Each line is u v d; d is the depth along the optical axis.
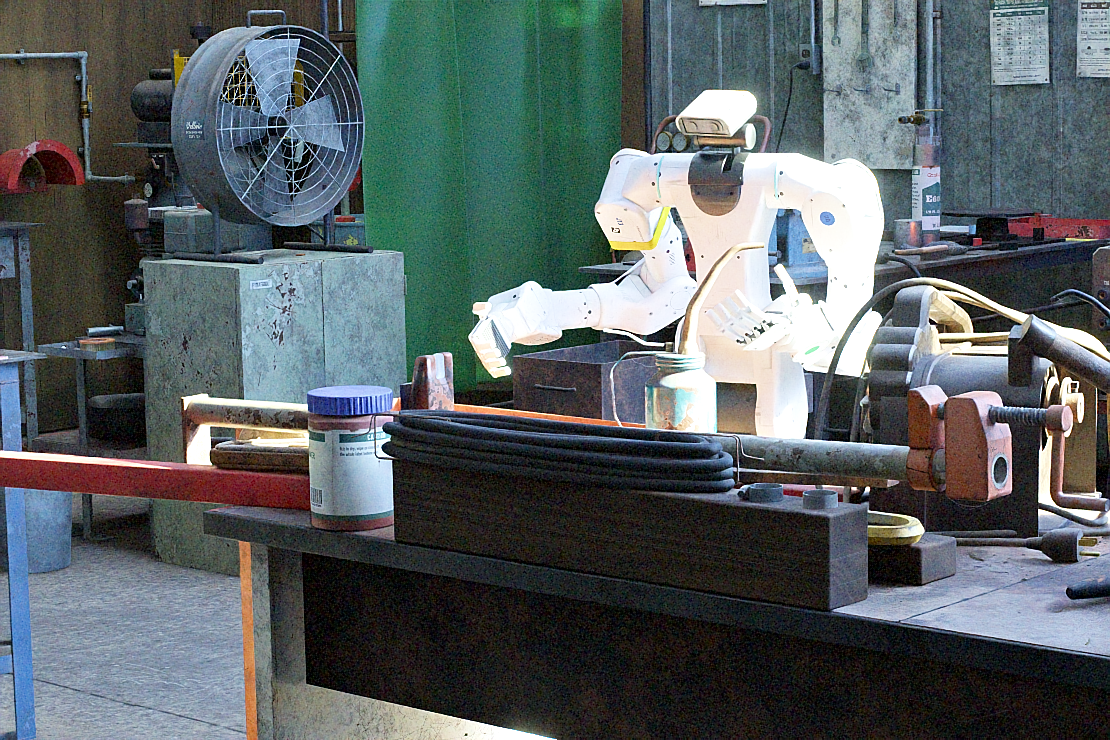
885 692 2.340
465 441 2.506
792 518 2.264
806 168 4.594
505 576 2.511
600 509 2.419
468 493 2.536
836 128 8.487
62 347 7.639
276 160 7.418
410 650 2.764
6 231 9.171
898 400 2.559
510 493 2.497
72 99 10.084
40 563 7.328
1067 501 2.237
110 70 10.217
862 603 2.281
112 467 2.920
